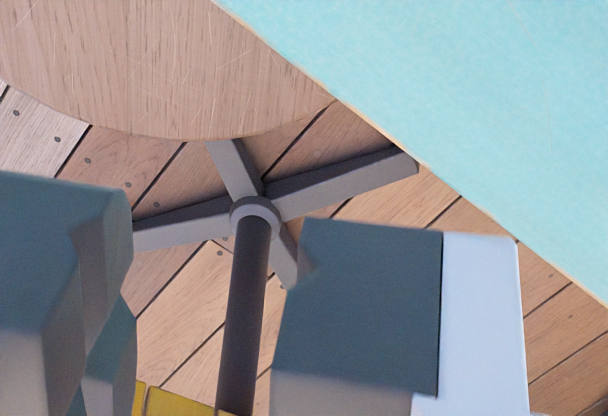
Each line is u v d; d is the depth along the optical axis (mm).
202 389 2148
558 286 1833
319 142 1657
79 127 1684
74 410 67
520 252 1784
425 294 61
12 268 61
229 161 1637
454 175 273
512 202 278
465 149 267
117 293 71
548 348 1952
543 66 247
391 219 1759
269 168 1719
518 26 240
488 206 280
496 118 259
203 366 2094
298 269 66
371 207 1744
